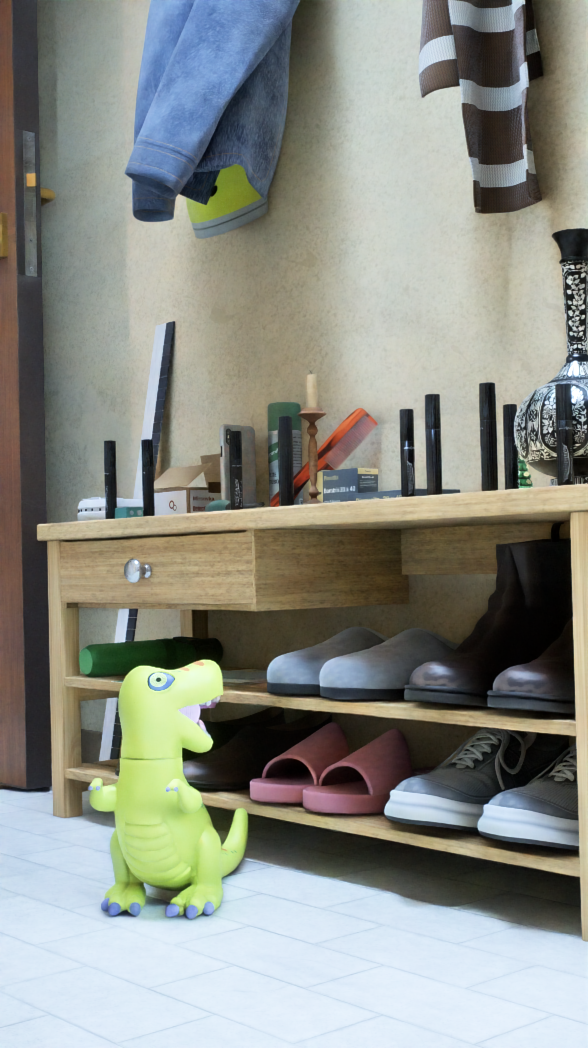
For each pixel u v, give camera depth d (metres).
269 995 1.202
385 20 1.989
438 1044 1.070
